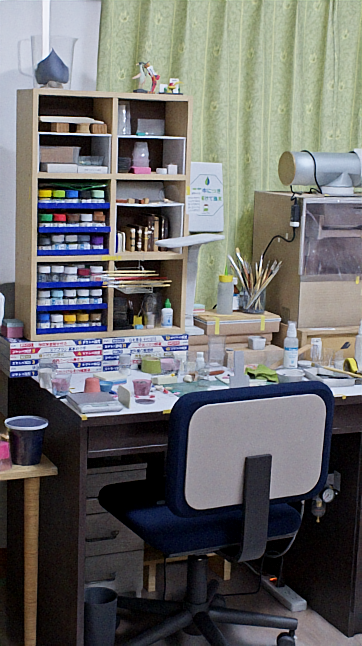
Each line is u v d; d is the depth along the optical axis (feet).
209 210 10.884
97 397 8.510
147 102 9.974
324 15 11.146
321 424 8.472
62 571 8.820
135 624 9.844
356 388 9.378
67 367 9.524
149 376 9.554
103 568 9.992
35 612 8.894
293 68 10.999
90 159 9.375
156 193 10.062
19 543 10.027
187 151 9.663
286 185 10.505
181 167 9.736
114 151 9.387
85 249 9.437
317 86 11.303
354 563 9.586
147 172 9.569
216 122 10.800
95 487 9.812
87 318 9.603
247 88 10.956
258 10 10.774
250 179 11.069
